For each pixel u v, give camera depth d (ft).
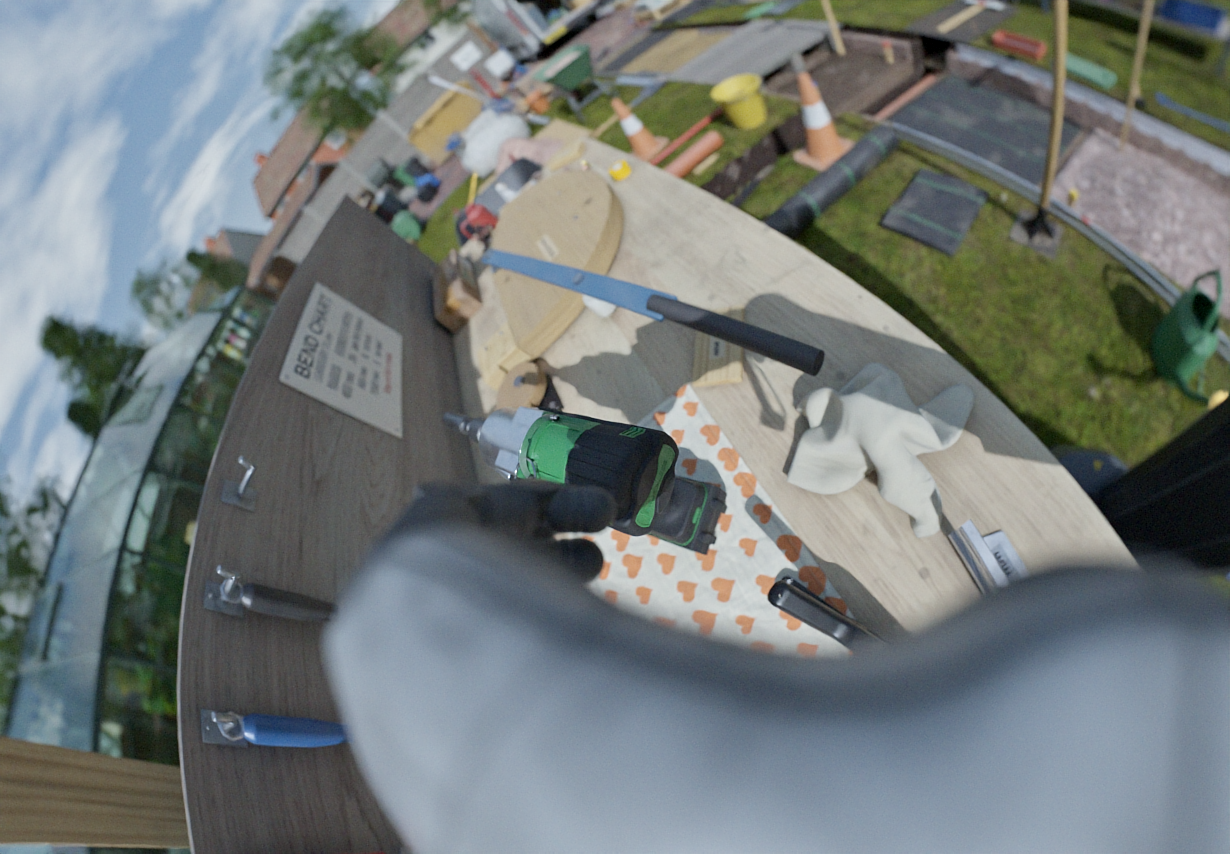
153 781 0.292
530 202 3.298
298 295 1.926
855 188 5.060
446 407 2.622
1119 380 2.218
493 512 0.363
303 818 0.512
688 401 1.802
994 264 3.504
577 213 2.713
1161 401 1.804
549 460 0.949
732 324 1.420
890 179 4.759
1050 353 2.838
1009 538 0.897
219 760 0.452
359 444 1.731
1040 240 3.148
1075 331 2.681
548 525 0.421
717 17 11.392
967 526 0.834
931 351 1.279
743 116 6.726
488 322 3.145
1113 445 2.133
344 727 0.769
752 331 1.361
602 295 1.950
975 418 1.102
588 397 2.160
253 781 0.487
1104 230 2.718
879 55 6.790
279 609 0.859
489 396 2.687
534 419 1.073
